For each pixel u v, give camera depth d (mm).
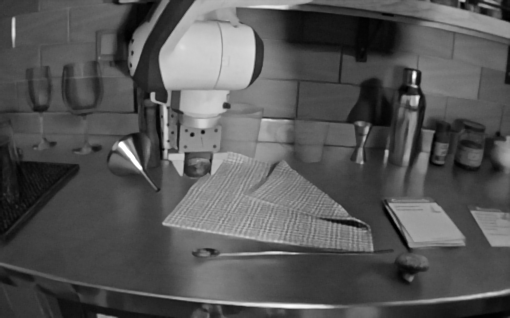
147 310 448
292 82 926
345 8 677
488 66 880
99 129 975
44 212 589
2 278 451
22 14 869
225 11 525
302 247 548
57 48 905
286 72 918
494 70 881
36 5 860
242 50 484
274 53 902
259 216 623
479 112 928
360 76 913
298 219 619
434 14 636
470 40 858
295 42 891
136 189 695
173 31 389
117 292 439
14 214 552
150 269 481
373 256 528
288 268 501
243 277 479
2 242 490
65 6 864
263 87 934
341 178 783
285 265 507
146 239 546
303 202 669
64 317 526
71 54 912
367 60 898
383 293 451
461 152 855
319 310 436
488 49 862
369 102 936
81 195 658
